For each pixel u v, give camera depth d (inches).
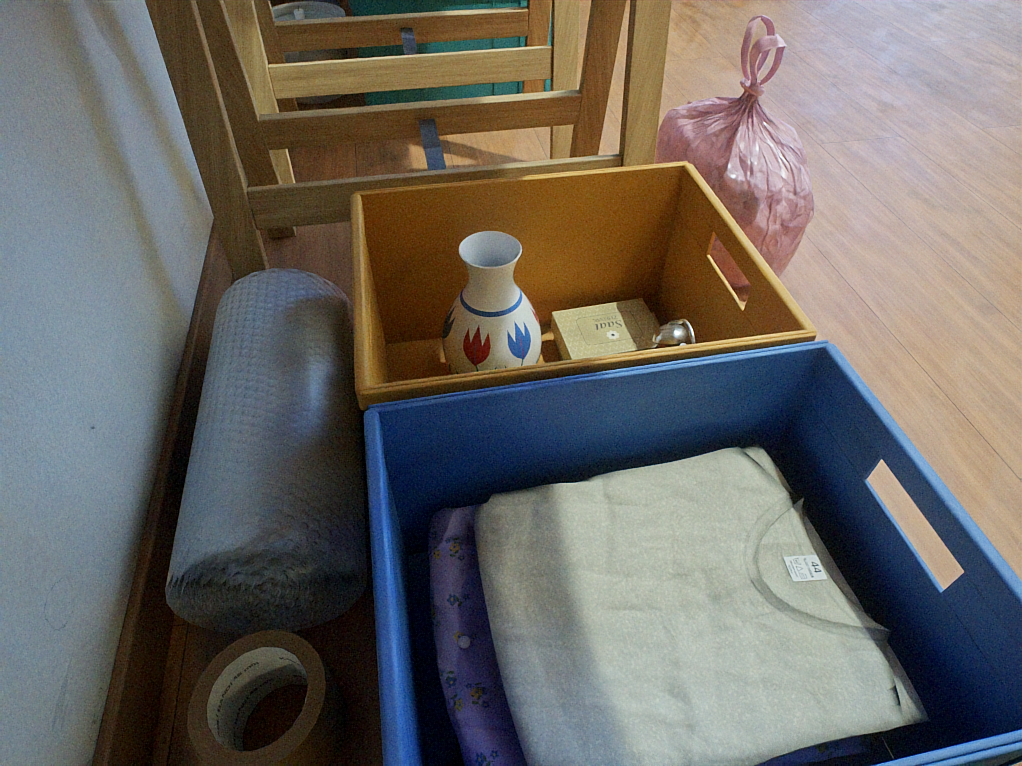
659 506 22.44
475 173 32.09
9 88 19.87
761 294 25.50
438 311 34.74
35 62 21.57
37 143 21.03
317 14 58.07
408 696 18.04
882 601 21.36
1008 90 59.79
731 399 23.47
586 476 25.31
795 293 39.43
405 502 24.17
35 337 19.48
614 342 33.05
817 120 55.49
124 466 23.98
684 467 23.53
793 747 17.29
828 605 20.34
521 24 49.39
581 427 22.92
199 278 35.45
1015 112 56.64
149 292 28.42
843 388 21.63
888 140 53.03
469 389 21.50
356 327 22.90
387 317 34.41
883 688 18.44
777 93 59.23
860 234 43.77
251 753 18.79
